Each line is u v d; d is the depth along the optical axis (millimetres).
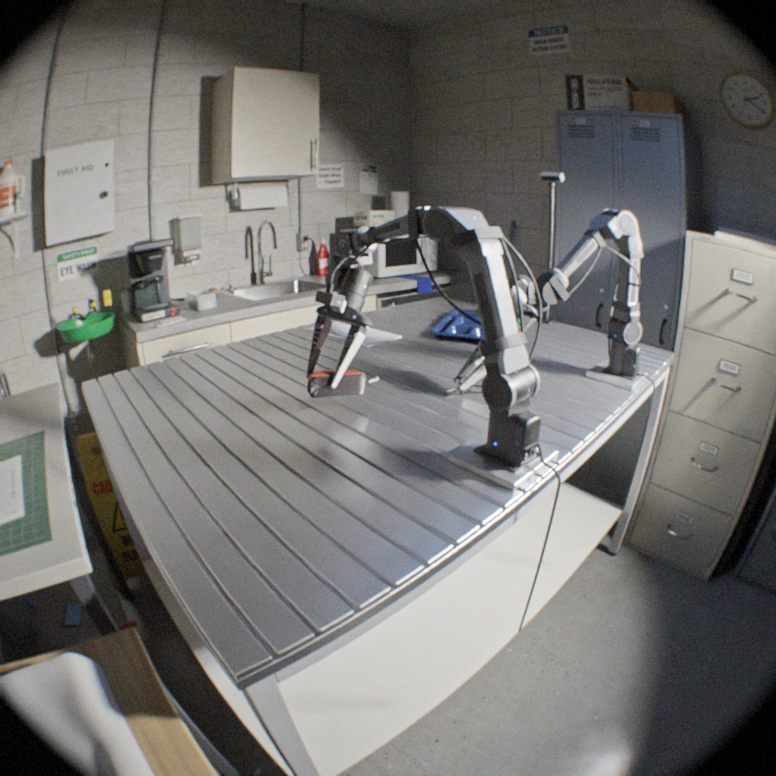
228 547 559
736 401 1231
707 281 1232
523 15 1914
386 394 1046
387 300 2360
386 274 2494
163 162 1920
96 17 1293
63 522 547
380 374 1165
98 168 1589
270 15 1935
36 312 1691
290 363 1251
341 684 966
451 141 2654
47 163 1398
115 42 1448
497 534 684
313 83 2013
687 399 1392
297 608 469
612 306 1099
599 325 1782
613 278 1683
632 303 1040
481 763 875
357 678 986
